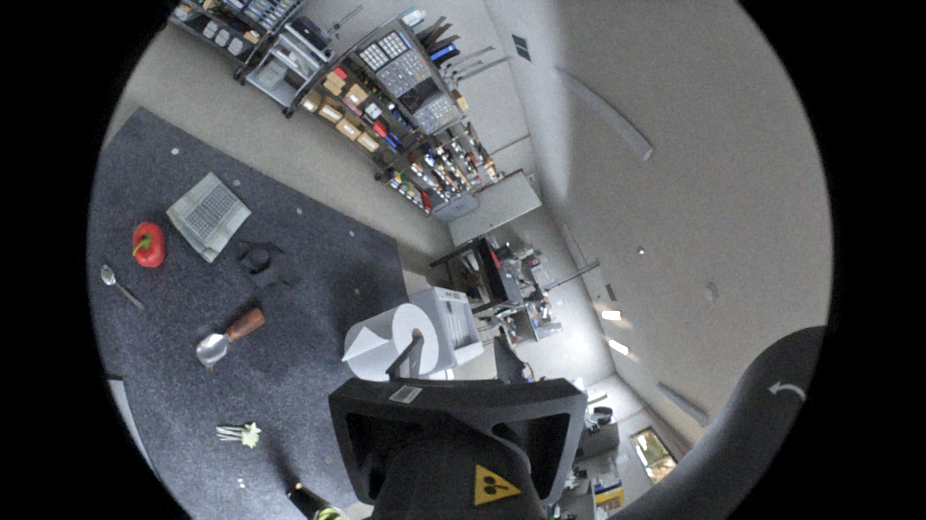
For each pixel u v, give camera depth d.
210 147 0.249
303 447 0.249
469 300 3.118
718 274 0.622
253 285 0.334
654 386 1.810
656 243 1.312
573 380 4.197
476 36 1.786
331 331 0.496
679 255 1.022
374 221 2.413
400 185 3.033
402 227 2.997
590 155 1.855
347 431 0.057
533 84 2.066
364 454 0.063
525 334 5.393
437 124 2.414
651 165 0.997
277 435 0.218
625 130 1.015
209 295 0.220
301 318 0.428
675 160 0.740
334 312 0.534
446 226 4.933
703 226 0.689
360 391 0.066
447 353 0.779
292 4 0.508
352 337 0.512
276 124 1.323
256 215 0.389
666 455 0.878
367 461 0.063
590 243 3.298
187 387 0.098
